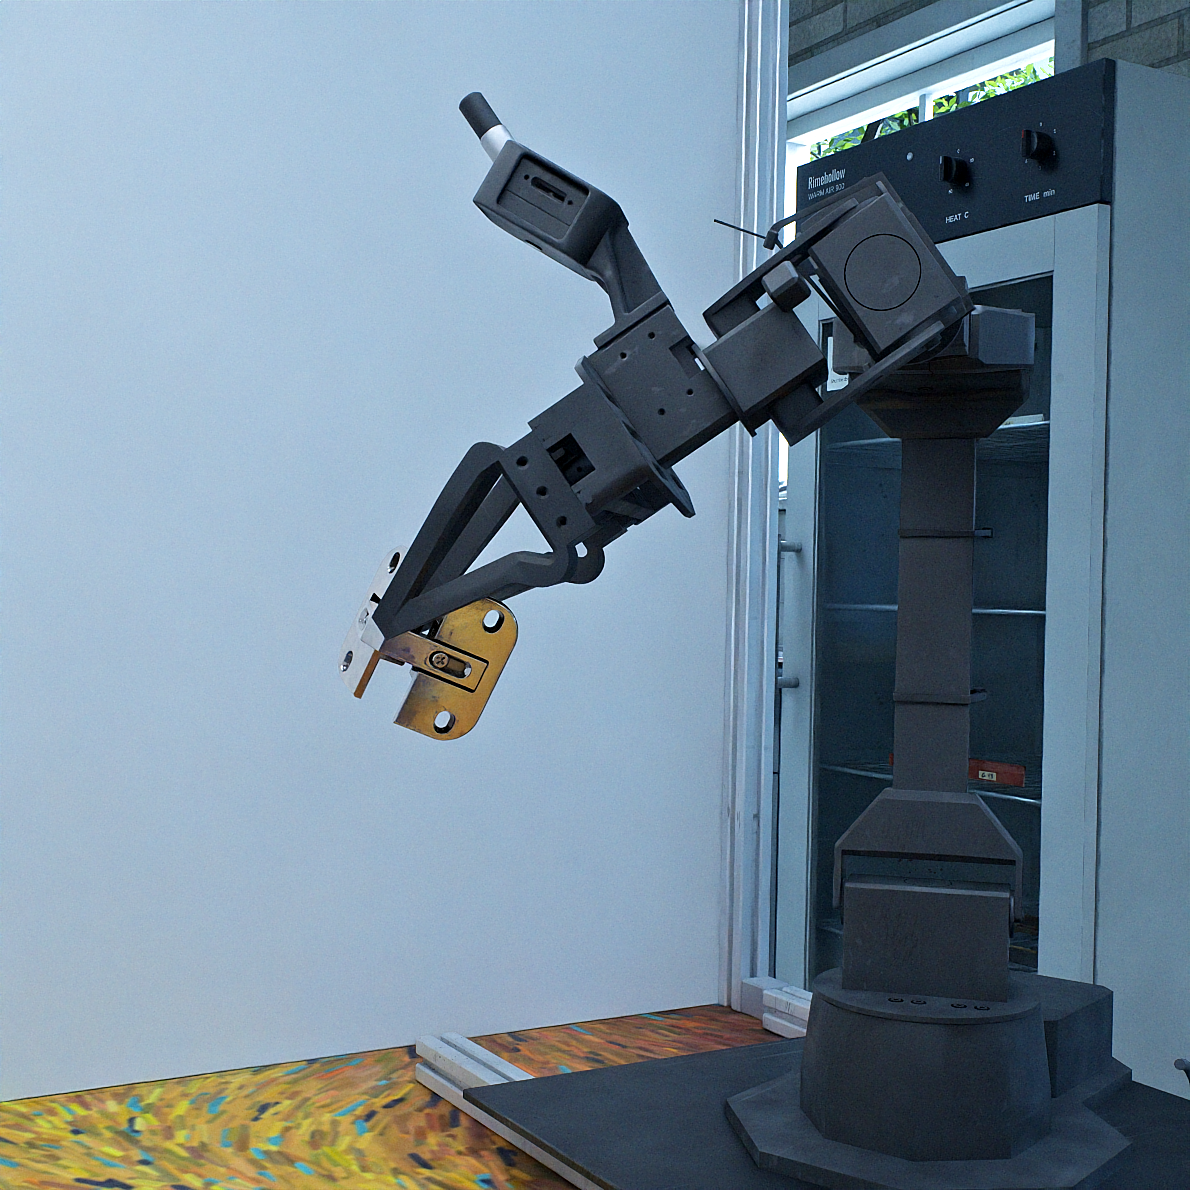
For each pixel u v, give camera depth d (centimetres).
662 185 127.2
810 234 55.7
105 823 105.9
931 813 88.0
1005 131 223.7
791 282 54.6
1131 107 210.9
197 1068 109.2
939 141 235.3
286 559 111.9
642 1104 93.7
